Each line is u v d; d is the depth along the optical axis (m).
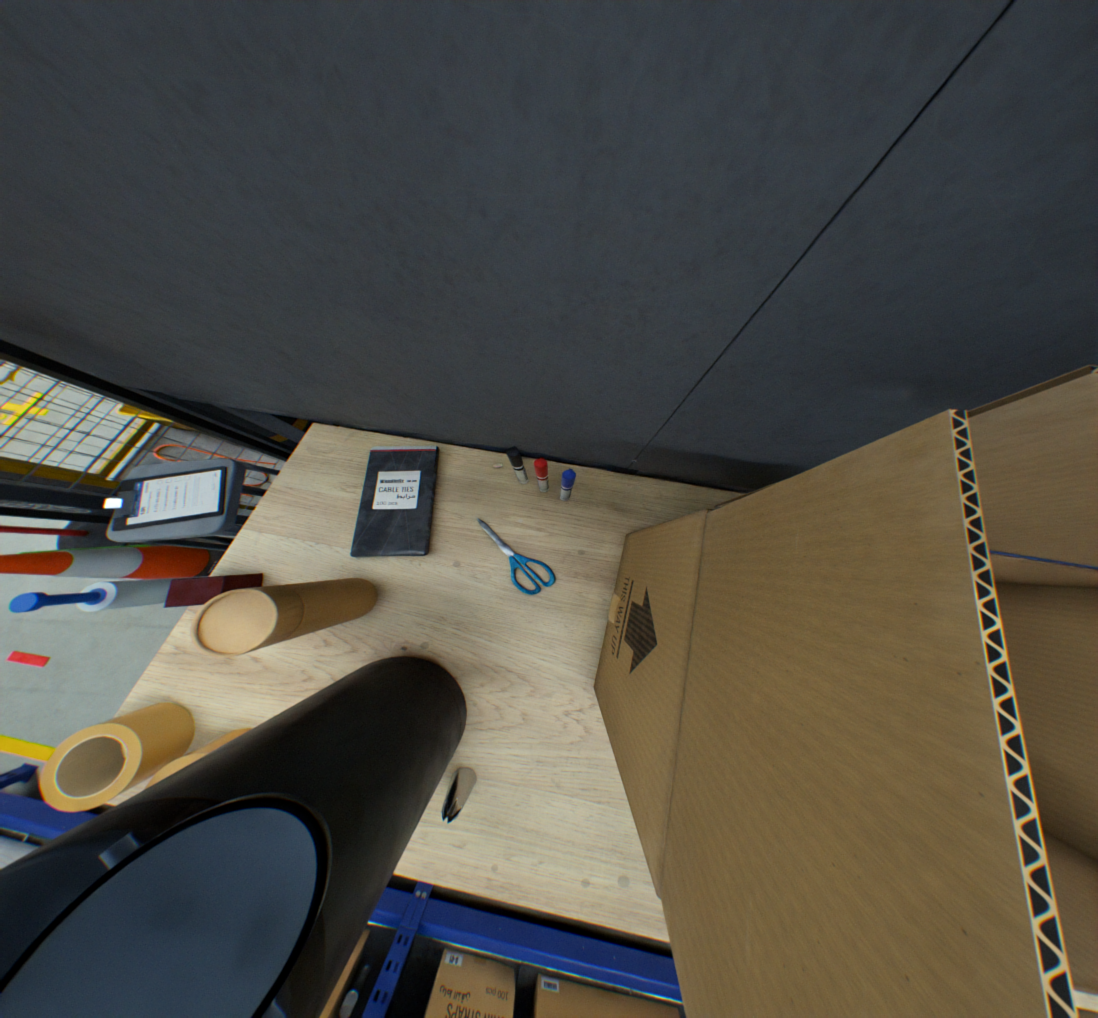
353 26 0.095
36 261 0.233
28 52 0.115
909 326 0.159
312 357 0.301
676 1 0.081
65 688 1.096
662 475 0.499
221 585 0.371
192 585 0.371
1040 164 0.098
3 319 0.341
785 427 0.273
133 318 0.289
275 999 0.113
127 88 0.120
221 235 0.180
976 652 0.052
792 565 0.106
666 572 0.249
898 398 0.212
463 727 0.354
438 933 0.789
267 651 0.392
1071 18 0.074
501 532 0.446
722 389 0.237
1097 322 0.141
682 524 0.243
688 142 0.107
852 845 0.064
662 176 0.118
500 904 0.914
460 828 0.334
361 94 0.110
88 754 0.333
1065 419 0.074
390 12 0.091
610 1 0.083
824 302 0.155
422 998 0.752
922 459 0.070
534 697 0.377
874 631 0.071
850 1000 0.058
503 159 0.121
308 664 0.387
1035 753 0.256
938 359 0.176
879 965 0.055
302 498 0.462
